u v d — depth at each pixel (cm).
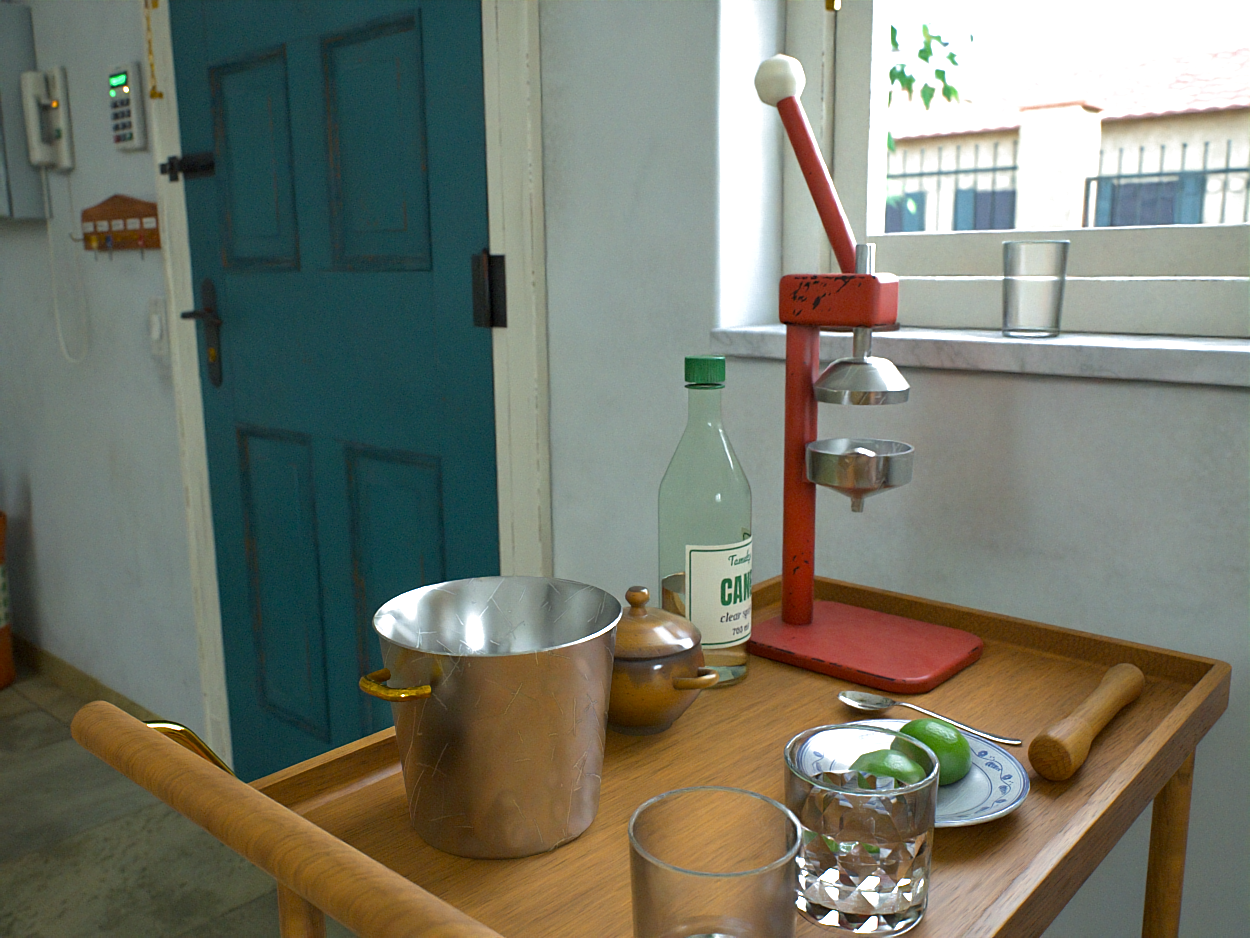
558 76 137.6
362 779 73.2
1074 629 94.5
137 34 208.8
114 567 253.7
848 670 89.6
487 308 149.0
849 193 129.5
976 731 79.4
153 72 200.0
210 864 199.8
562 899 59.7
